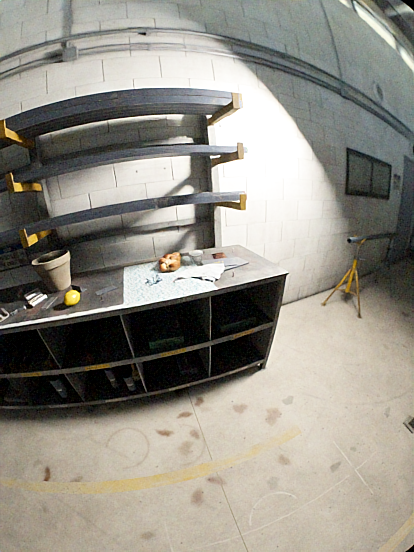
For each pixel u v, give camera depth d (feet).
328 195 5.513
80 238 4.403
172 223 4.773
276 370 4.576
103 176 4.022
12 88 2.475
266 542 1.253
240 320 3.903
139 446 3.224
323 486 1.823
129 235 4.746
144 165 4.124
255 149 4.440
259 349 4.819
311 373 4.213
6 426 3.261
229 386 4.413
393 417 2.318
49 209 3.857
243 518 1.738
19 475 2.250
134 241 4.837
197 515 1.910
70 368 3.280
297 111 4.090
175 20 2.472
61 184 3.852
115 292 3.397
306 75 3.545
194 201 3.614
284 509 1.699
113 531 1.623
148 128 3.763
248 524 1.621
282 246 5.911
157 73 3.174
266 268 3.655
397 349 3.841
